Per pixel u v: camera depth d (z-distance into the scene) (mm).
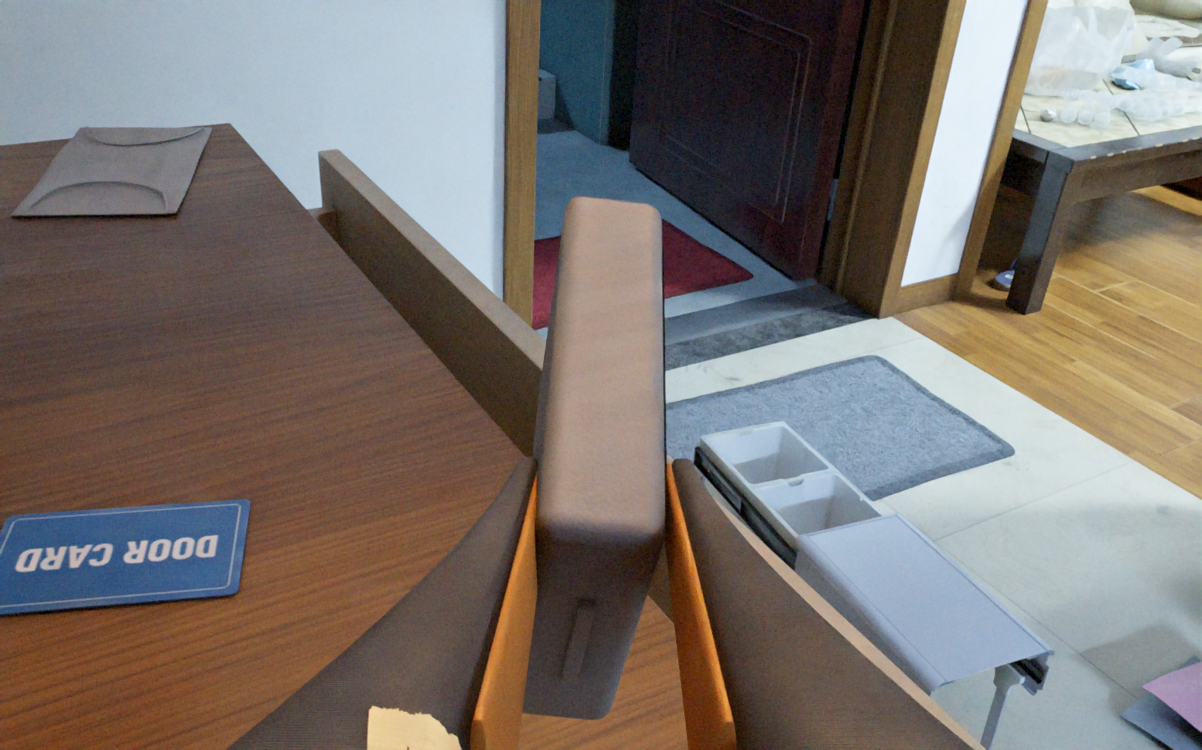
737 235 3023
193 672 327
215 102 1597
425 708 80
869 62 2500
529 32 1792
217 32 1551
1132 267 3067
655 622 358
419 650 89
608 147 3733
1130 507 2030
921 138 2422
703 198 3156
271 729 76
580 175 3465
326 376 484
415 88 1750
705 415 2218
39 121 1487
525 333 586
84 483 405
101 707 313
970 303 2787
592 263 166
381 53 1692
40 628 339
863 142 2559
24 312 520
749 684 86
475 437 449
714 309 2655
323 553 379
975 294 2839
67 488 402
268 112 1645
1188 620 1760
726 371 2395
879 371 2423
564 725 318
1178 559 1900
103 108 1522
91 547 372
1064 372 2487
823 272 2809
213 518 389
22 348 490
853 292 2726
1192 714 1477
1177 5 4117
